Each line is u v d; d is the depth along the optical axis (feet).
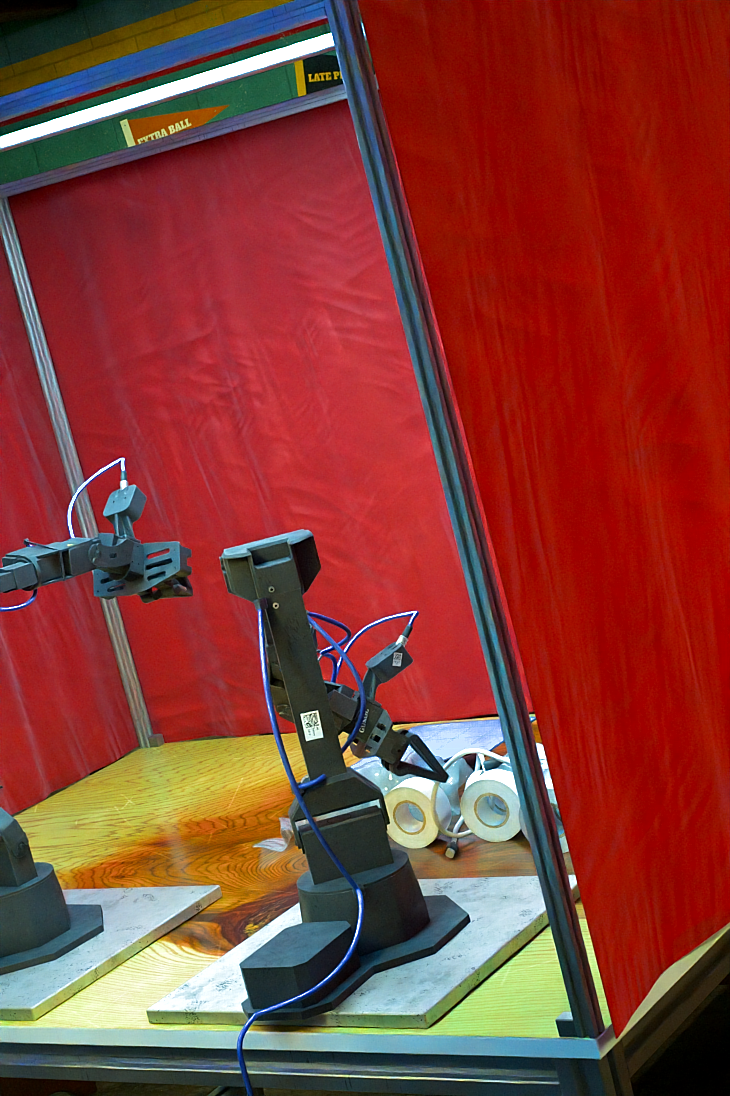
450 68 6.197
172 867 9.204
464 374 6.022
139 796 10.607
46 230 11.194
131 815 10.270
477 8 6.341
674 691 6.836
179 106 25.200
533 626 6.181
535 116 6.535
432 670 10.571
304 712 7.297
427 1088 6.746
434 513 10.373
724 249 7.542
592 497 6.586
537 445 6.381
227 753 11.058
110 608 11.516
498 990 6.868
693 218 7.393
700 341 7.331
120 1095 14.040
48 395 11.357
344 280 10.273
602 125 6.901
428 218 5.965
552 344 6.491
